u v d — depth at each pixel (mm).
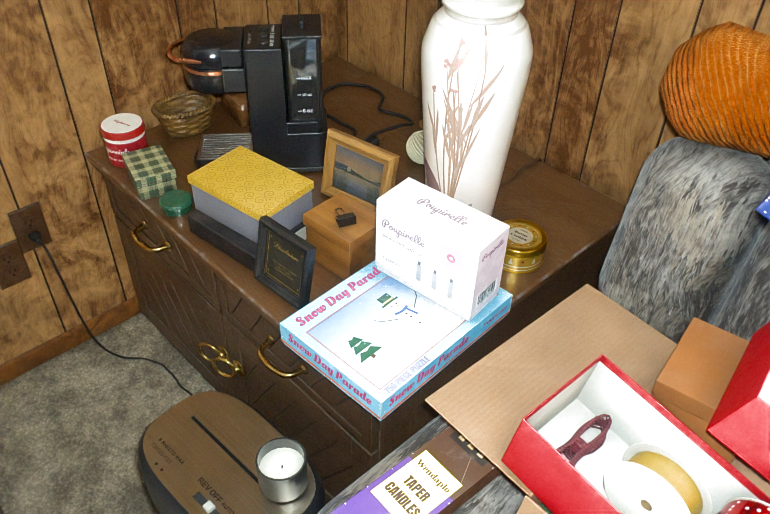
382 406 1054
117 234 1836
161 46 1662
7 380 1818
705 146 1080
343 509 905
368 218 1291
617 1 1358
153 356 1896
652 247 1143
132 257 1765
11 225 1622
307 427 1412
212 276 1416
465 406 941
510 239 1332
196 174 1345
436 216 1135
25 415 1746
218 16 1727
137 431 1720
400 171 1580
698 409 857
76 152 1646
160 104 1652
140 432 1718
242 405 1223
